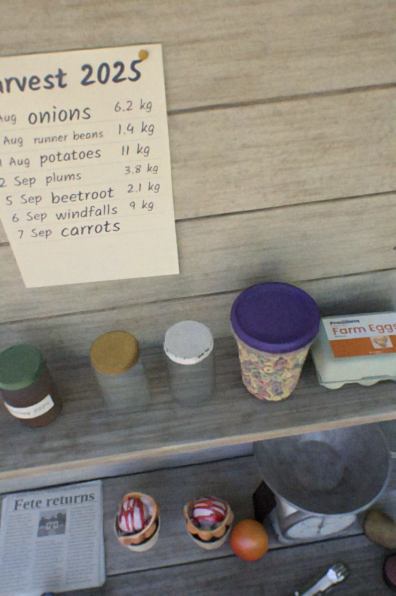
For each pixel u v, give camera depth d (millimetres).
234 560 980
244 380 719
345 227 683
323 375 703
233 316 631
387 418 710
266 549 944
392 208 670
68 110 512
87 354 805
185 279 713
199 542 954
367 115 565
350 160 605
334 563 965
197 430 700
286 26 486
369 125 574
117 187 585
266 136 567
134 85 503
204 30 478
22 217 598
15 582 971
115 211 609
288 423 698
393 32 503
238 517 1037
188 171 586
